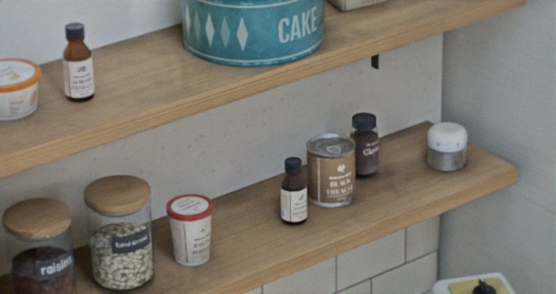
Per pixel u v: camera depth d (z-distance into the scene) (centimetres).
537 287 265.4
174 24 233.4
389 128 267.4
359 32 228.9
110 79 216.7
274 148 253.6
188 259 230.9
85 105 209.6
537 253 262.9
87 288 226.8
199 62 221.0
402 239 277.6
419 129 268.7
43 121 205.7
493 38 256.8
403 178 253.5
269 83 218.6
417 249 280.9
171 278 228.6
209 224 230.1
